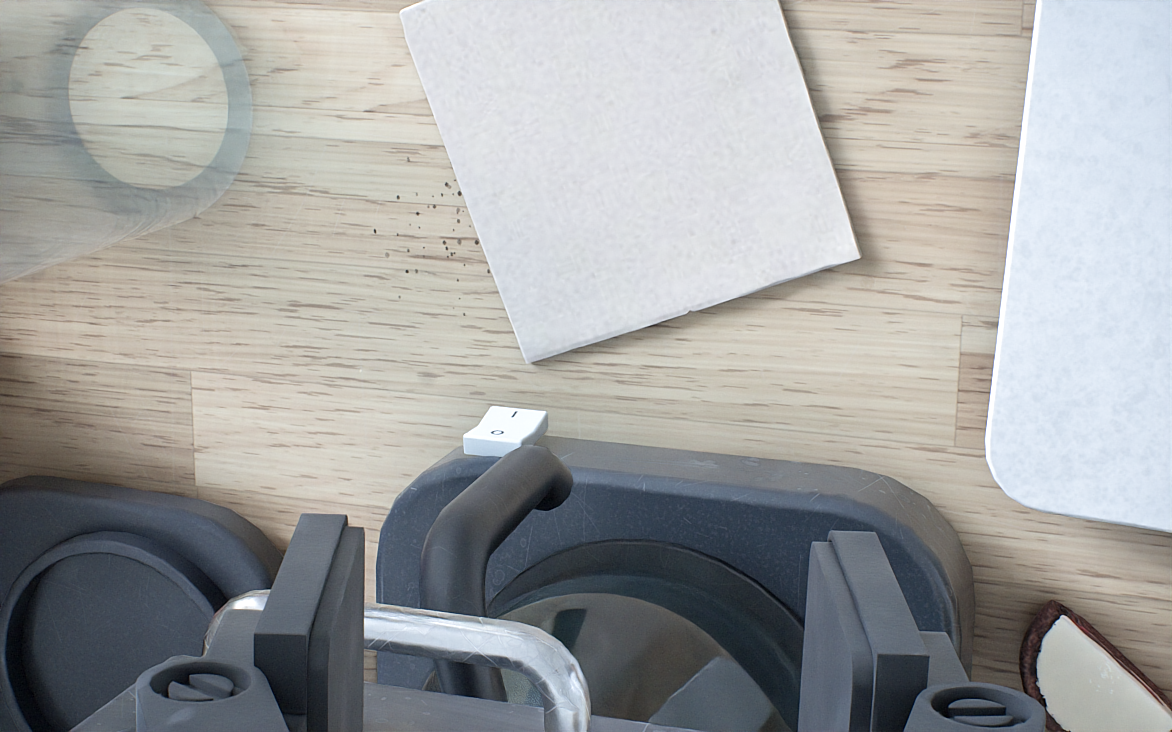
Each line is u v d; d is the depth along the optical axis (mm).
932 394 646
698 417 673
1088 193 598
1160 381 605
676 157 652
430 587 535
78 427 750
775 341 658
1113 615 645
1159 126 588
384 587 673
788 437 664
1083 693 640
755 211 648
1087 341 609
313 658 201
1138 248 598
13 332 749
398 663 678
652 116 651
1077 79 592
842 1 626
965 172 626
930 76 623
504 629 432
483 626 434
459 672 535
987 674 662
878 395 652
